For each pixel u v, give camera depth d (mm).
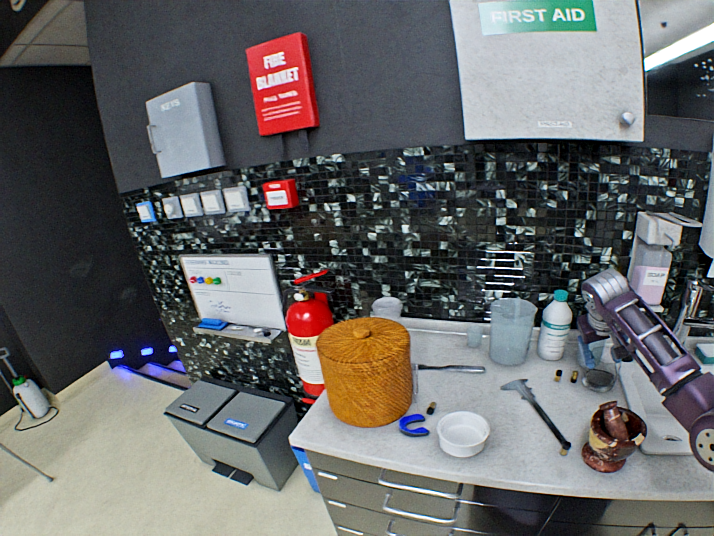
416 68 738
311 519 1283
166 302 1548
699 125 535
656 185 642
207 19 839
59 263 2099
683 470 444
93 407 2079
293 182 996
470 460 596
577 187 727
